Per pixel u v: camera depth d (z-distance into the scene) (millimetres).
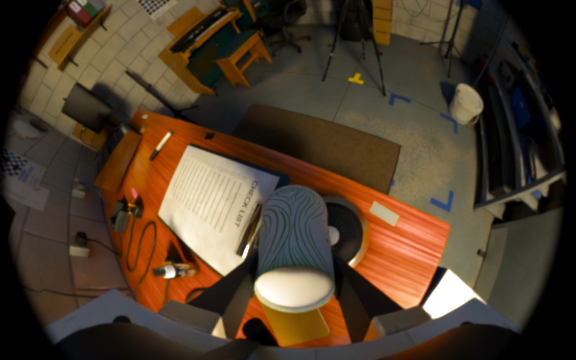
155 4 846
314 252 97
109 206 550
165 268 220
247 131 1556
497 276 342
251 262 101
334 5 1503
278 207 152
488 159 657
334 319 197
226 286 70
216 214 312
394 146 1087
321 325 195
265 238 122
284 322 213
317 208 156
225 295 62
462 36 739
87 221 412
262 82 1753
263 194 294
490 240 556
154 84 1483
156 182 424
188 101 2034
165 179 410
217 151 369
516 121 317
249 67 1966
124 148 501
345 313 71
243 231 278
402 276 186
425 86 1126
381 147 1119
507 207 486
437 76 1102
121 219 405
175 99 1843
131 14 704
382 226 222
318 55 1651
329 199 242
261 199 292
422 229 197
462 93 758
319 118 1357
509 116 356
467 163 826
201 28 1273
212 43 1565
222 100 1880
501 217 504
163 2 903
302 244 101
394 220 218
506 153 434
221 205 315
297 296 100
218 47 1668
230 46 1382
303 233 112
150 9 845
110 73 923
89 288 204
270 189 293
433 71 1132
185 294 283
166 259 291
